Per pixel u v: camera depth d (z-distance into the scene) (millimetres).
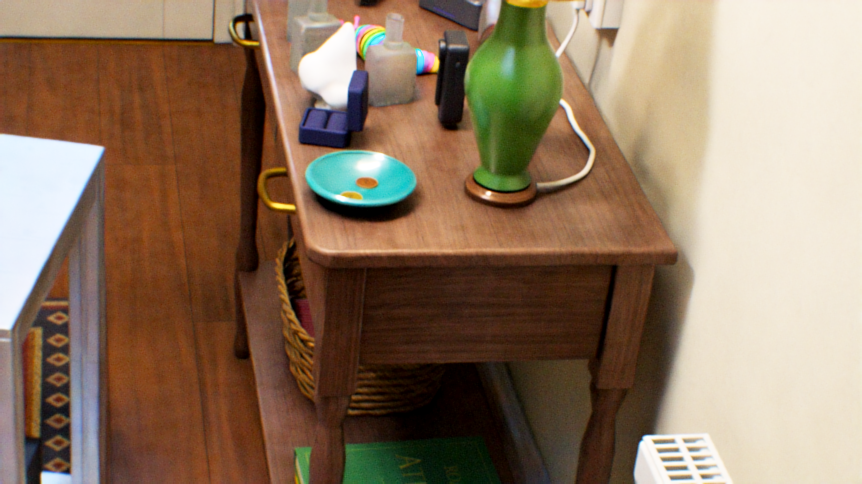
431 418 2630
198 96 3893
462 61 2021
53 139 3653
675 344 1975
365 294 1879
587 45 2303
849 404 1529
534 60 1837
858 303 1509
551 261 1859
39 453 2377
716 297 1846
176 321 3113
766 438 1715
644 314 1949
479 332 1933
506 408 2693
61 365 2954
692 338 1919
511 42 1834
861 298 1503
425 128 2069
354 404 2600
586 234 1889
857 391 1513
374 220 1869
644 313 1948
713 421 1858
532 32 1831
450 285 1893
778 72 1676
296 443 2544
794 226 1642
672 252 1882
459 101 2047
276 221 3452
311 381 2611
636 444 2117
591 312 1947
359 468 2411
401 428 2601
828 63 1564
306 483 2371
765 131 1709
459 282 1894
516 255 1847
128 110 3800
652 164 2047
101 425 2411
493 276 1898
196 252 3321
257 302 2858
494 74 1838
